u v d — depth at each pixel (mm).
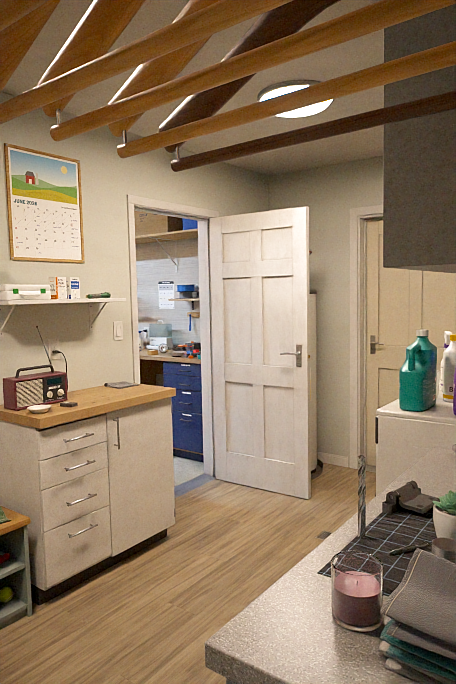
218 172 3971
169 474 3026
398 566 982
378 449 1979
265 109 352
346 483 3934
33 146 2726
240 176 4199
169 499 3033
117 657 2083
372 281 4167
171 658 2071
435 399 2013
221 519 3347
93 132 3029
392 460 1950
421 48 531
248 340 3808
